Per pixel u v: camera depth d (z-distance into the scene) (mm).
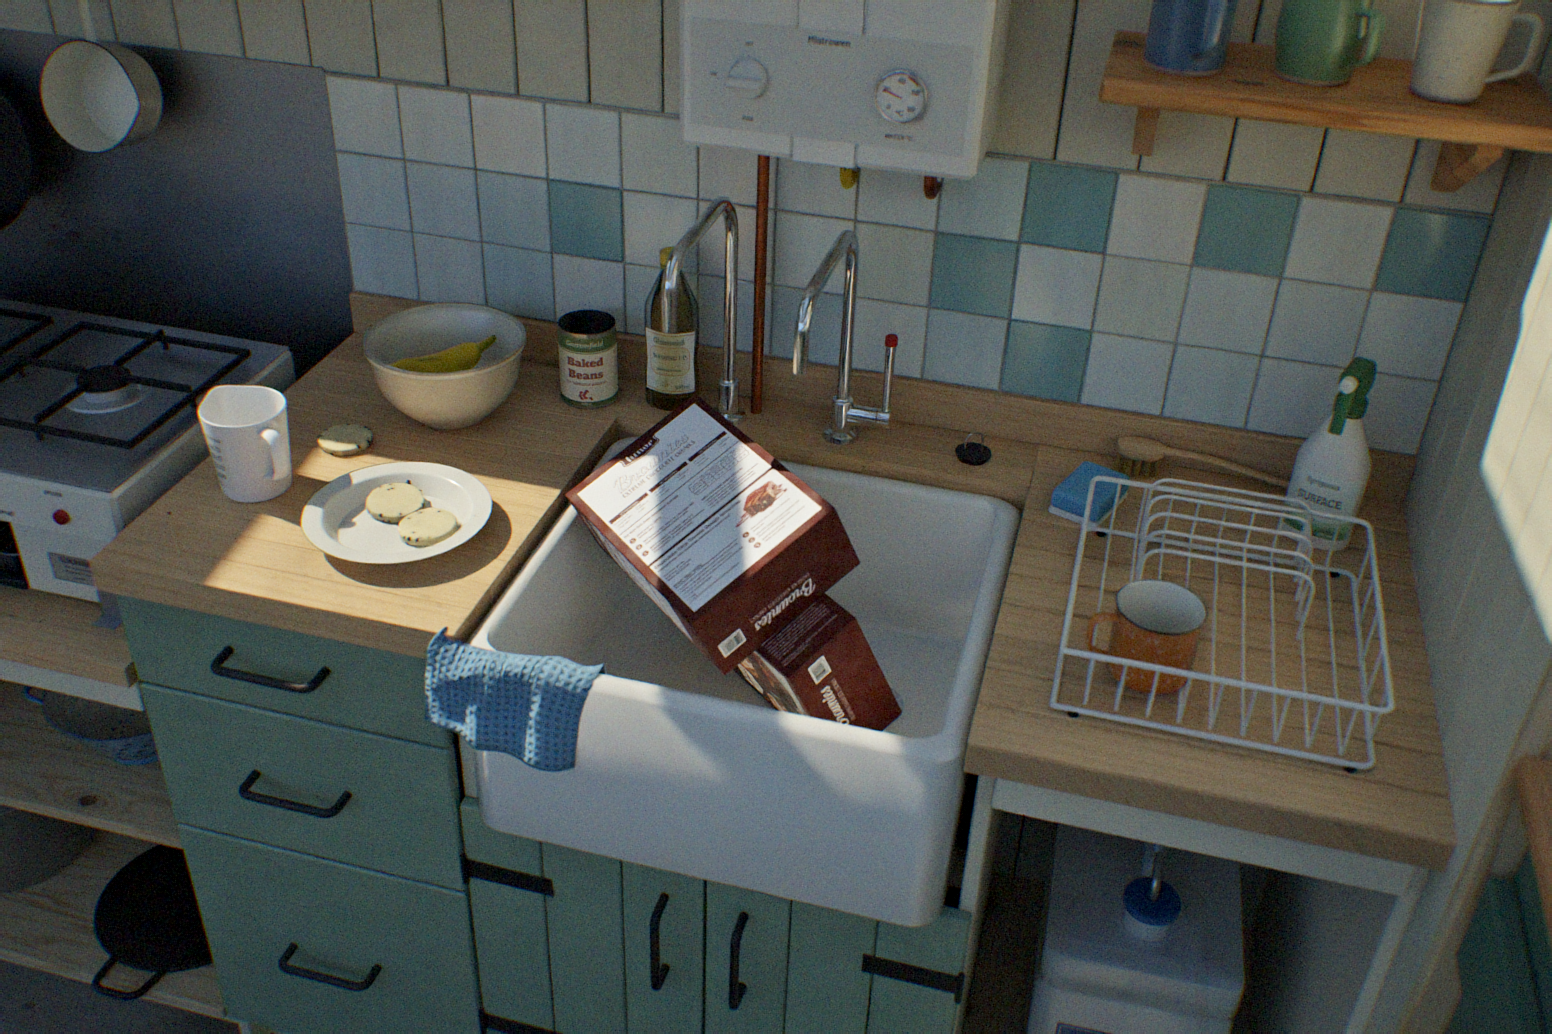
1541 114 1391
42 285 2193
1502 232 1541
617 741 1505
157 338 1928
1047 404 1840
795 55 1528
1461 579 1458
